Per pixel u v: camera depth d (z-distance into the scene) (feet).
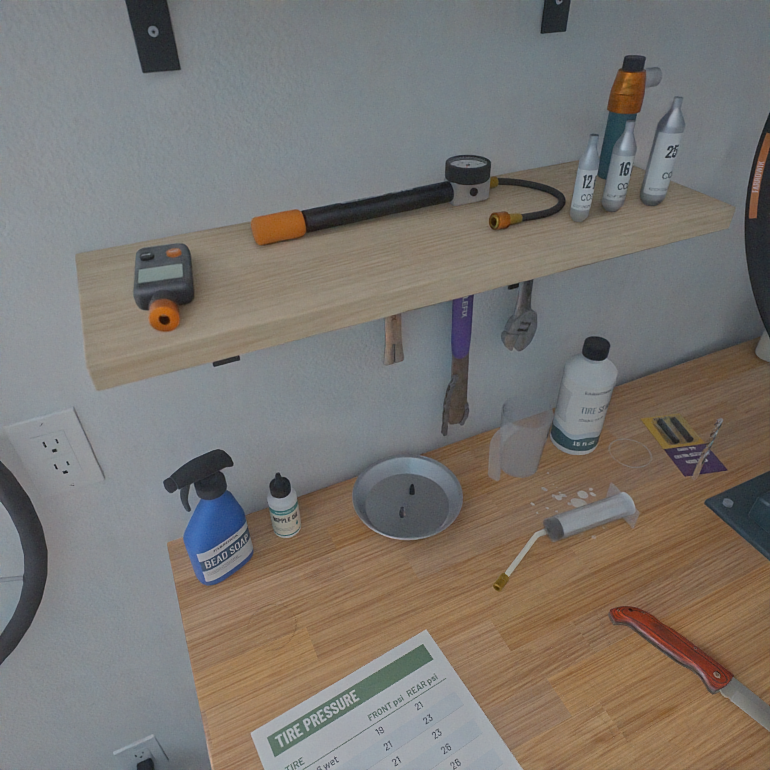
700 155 2.759
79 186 1.749
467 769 1.884
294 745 1.947
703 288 3.360
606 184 1.973
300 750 1.935
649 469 2.889
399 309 1.662
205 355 1.483
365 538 2.596
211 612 2.330
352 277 1.679
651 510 2.691
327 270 1.715
